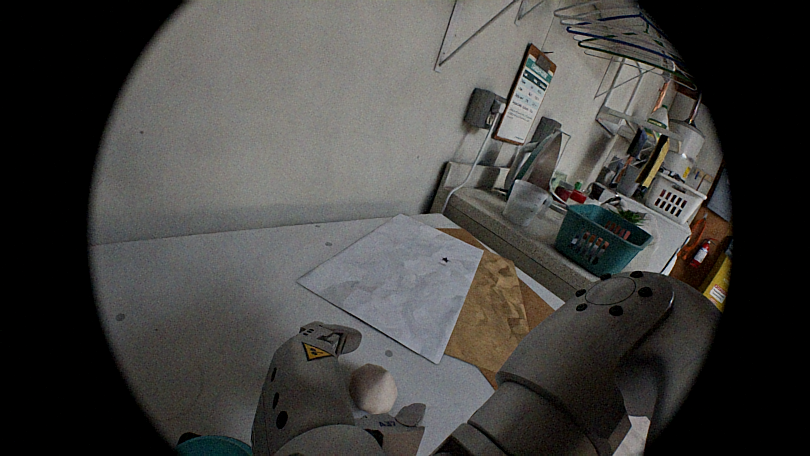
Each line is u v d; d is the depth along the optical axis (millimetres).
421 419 190
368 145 666
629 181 1927
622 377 124
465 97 781
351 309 386
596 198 2527
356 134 630
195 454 147
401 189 817
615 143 2017
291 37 444
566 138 1371
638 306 124
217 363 264
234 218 552
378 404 254
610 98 1449
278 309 351
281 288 384
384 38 547
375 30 526
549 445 100
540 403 114
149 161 403
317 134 573
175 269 346
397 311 410
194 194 478
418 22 571
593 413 103
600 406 104
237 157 496
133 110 350
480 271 586
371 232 592
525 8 732
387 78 602
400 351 353
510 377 133
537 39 836
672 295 121
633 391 123
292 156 564
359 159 671
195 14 337
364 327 370
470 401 317
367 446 109
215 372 256
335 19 471
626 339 116
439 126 779
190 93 395
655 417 81
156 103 369
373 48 545
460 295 487
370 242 557
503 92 873
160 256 355
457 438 118
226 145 473
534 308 527
